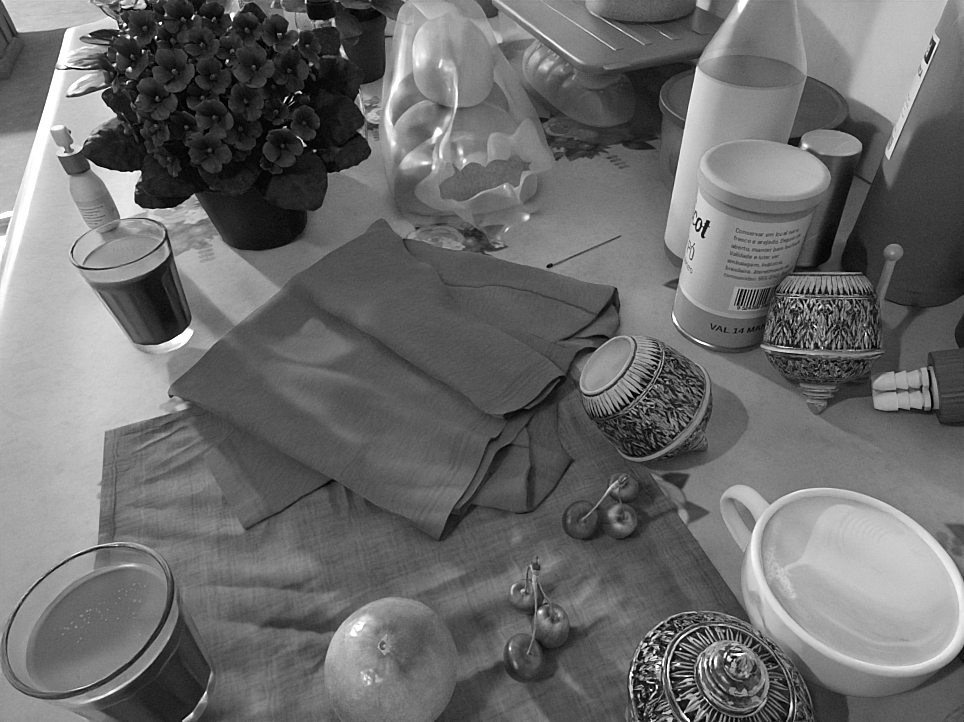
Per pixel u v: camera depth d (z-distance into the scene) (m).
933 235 0.538
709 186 0.474
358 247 0.628
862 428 0.492
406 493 0.446
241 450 0.487
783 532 0.363
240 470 0.476
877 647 0.317
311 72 0.608
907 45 0.639
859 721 0.350
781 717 0.280
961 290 0.574
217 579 0.418
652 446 0.431
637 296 0.611
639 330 0.577
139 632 0.305
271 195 0.600
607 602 0.400
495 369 0.516
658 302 0.604
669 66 0.869
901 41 0.643
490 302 0.585
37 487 0.471
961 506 0.441
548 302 0.590
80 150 0.660
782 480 0.461
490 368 0.518
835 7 0.704
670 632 0.313
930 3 0.607
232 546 0.434
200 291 0.635
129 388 0.543
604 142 0.833
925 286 0.568
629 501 0.428
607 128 0.860
